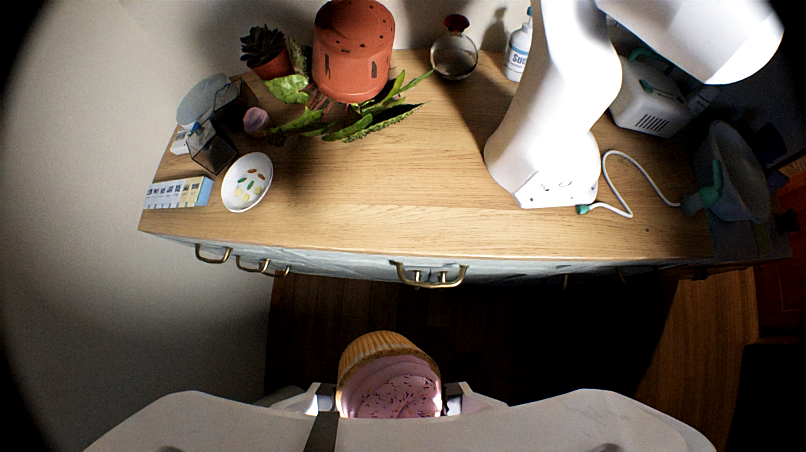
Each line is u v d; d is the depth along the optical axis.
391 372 0.107
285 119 0.478
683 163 0.368
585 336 1.019
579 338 1.021
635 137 0.396
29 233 0.172
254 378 0.949
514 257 0.353
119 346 0.370
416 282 0.452
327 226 0.393
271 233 0.399
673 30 0.078
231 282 0.868
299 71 0.349
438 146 0.420
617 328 1.003
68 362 0.219
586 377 0.952
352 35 0.227
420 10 0.427
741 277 0.906
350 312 1.174
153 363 0.466
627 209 0.349
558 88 0.198
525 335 1.063
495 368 1.031
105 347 0.328
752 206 0.320
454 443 0.062
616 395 0.067
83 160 0.291
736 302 0.867
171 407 0.057
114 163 0.378
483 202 0.382
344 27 0.224
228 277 0.852
